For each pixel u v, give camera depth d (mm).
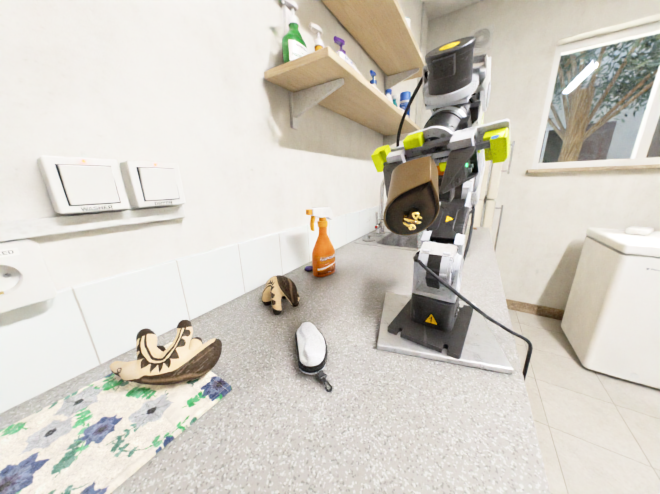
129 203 411
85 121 354
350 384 341
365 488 225
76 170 320
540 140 1840
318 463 246
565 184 1755
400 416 293
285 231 747
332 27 848
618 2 1434
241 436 274
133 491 227
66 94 335
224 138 547
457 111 307
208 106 507
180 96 458
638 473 941
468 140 249
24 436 277
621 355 1324
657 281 1183
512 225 1990
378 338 425
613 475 937
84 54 345
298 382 347
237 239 611
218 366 382
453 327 436
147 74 410
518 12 1668
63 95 333
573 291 1701
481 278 694
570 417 1167
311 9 744
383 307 530
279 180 715
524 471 235
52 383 349
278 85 647
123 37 378
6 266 292
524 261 2006
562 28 1578
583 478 930
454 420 286
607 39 1549
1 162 296
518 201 1929
